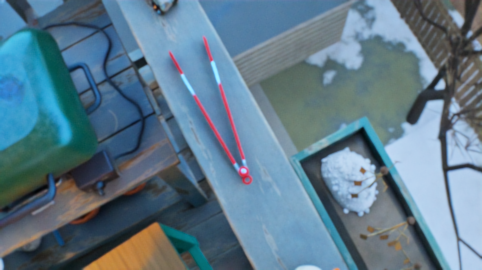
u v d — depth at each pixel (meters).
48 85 0.941
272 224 0.885
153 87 2.094
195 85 0.950
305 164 1.000
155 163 1.157
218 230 1.949
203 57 0.962
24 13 1.282
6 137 0.911
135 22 0.987
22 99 0.927
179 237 1.493
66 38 1.244
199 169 2.006
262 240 0.879
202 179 1.998
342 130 0.983
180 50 0.968
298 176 0.967
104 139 1.182
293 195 0.894
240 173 0.878
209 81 0.950
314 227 0.880
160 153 1.162
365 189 0.945
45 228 1.134
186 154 2.023
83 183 1.064
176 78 0.955
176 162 1.155
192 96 0.945
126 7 0.997
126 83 1.205
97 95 1.049
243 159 0.889
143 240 1.256
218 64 0.957
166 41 0.974
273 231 0.882
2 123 0.918
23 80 0.936
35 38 0.977
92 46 1.233
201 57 0.962
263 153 0.914
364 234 0.953
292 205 0.890
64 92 0.965
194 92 0.947
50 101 0.930
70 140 0.932
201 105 0.916
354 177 0.945
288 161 0.910
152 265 1.241
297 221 0.884
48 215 1.141
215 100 0.941
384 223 0.955
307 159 1.003
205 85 0.949
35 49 0.962
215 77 0.952
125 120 1.184
